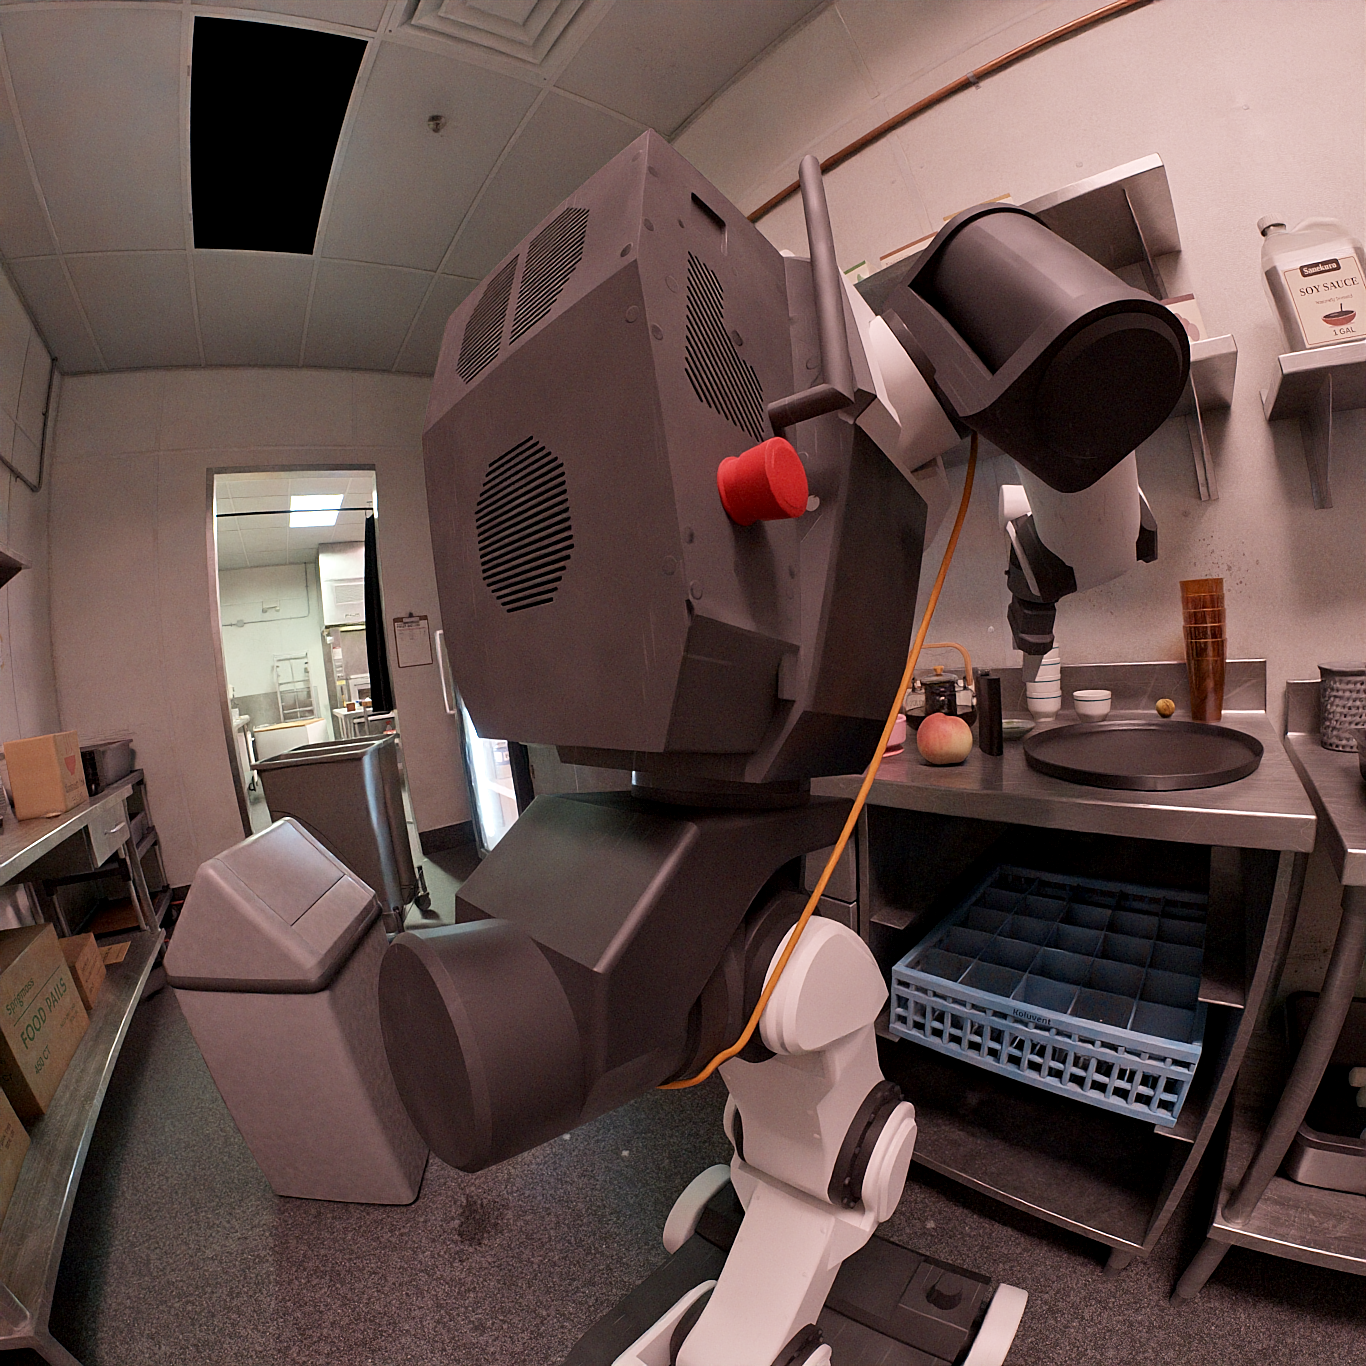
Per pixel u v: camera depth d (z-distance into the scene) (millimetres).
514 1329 580
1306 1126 322
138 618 2271
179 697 2419
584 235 208
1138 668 859
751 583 219
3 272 1029
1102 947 762
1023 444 227
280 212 1532
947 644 995
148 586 2300
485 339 265
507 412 247
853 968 318
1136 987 644
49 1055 743
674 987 228
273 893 853
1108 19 480
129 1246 539
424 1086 198
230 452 2540
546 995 206
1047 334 178
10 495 1472
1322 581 567
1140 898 867
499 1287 668
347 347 2694
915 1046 990
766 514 202
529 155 1606
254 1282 571
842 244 1218
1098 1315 401
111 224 1175
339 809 1902
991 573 1116
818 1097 354
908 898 880
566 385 215
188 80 786
